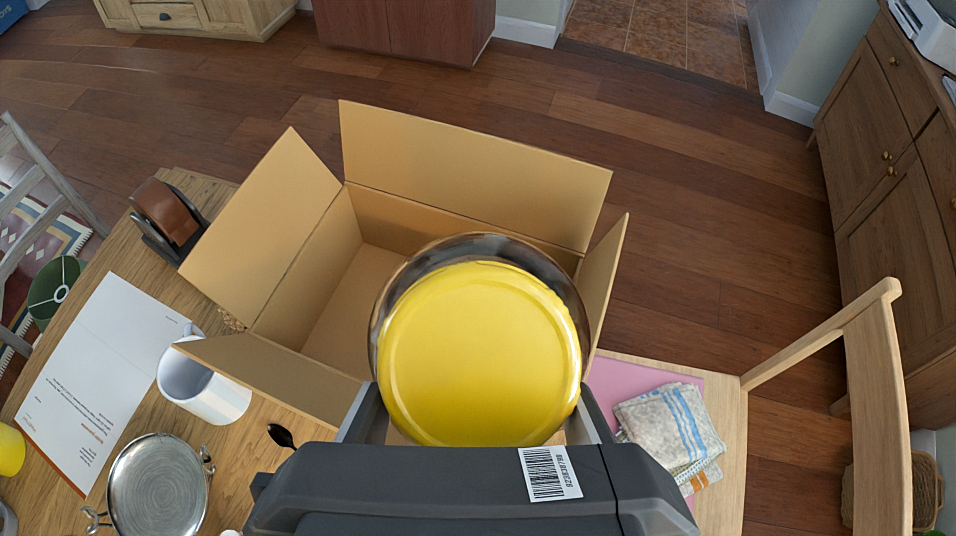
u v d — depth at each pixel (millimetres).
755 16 2389
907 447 426
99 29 2542
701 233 1639
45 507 453
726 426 833
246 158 1808
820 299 1497
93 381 556
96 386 553
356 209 613
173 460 497
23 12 2914
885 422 471
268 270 491
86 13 2727
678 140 1897
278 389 355
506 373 162
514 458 118
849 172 1465
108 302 624
